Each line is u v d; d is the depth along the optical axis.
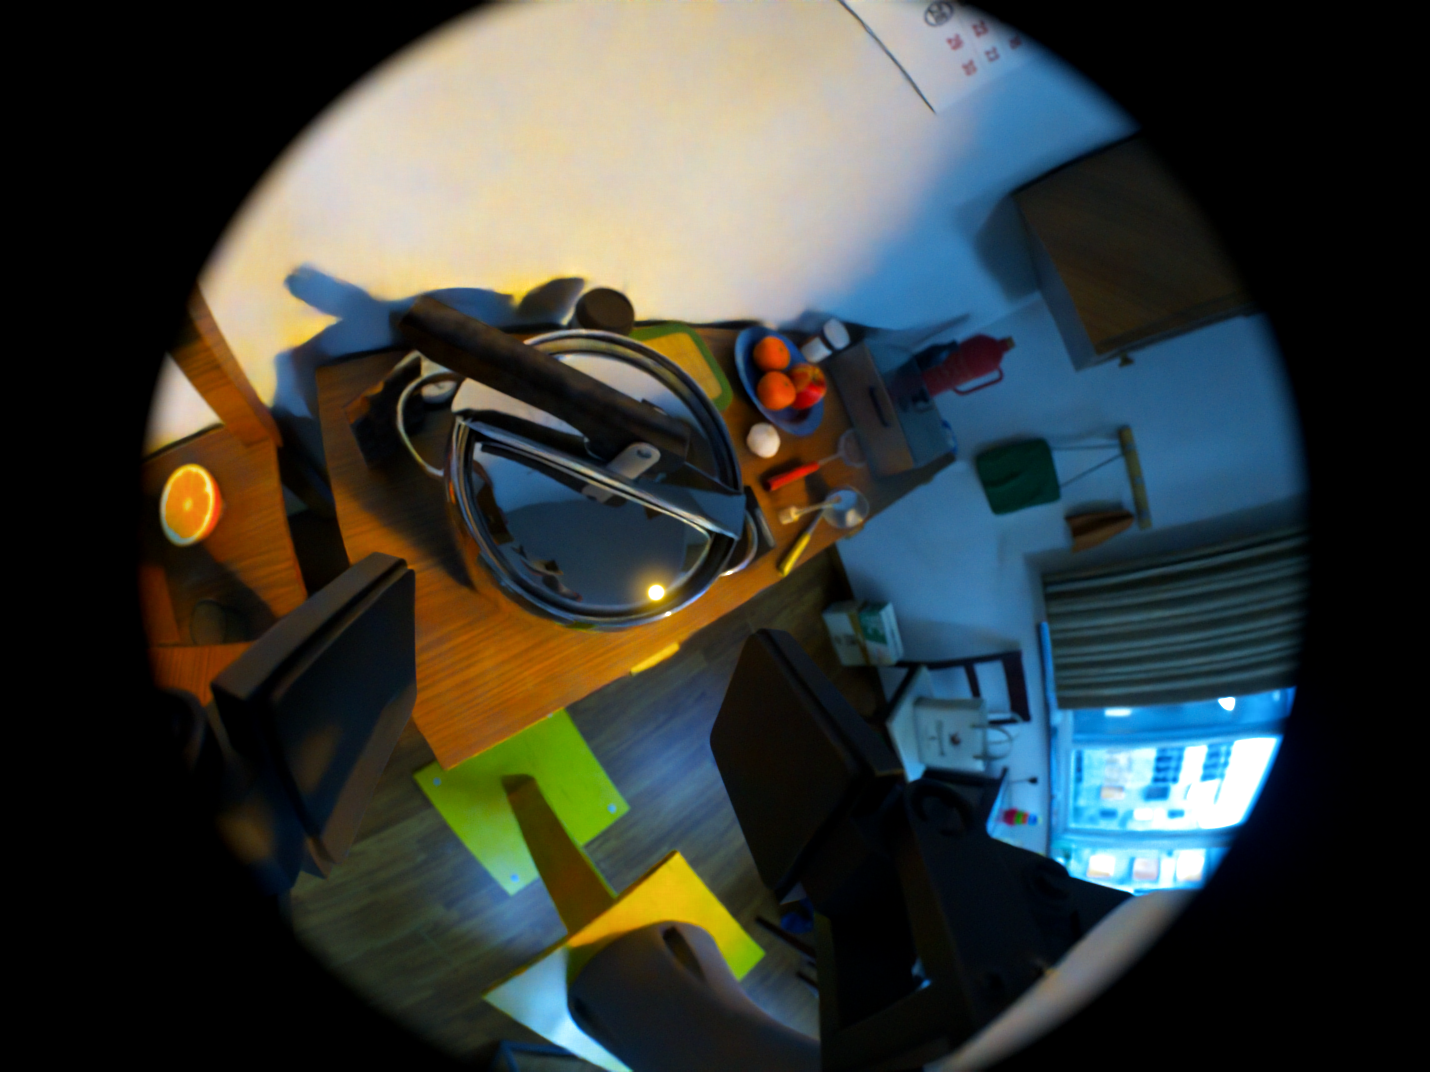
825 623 1.894
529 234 0.272
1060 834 1.447
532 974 0.272
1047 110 0.194
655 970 0.305
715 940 0.423
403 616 0.051
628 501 0.265
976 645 1.554
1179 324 0.268
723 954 0.423
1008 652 1.392
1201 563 0.730
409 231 0.198
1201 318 0.240
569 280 0.363
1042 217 0.345
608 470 0.248
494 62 0.105
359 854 0.610
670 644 0.444
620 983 0.286
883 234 0.459
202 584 0.178
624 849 1.090
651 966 0.310
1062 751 1.405
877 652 1.715
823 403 0.688
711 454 0.328
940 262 0.587
